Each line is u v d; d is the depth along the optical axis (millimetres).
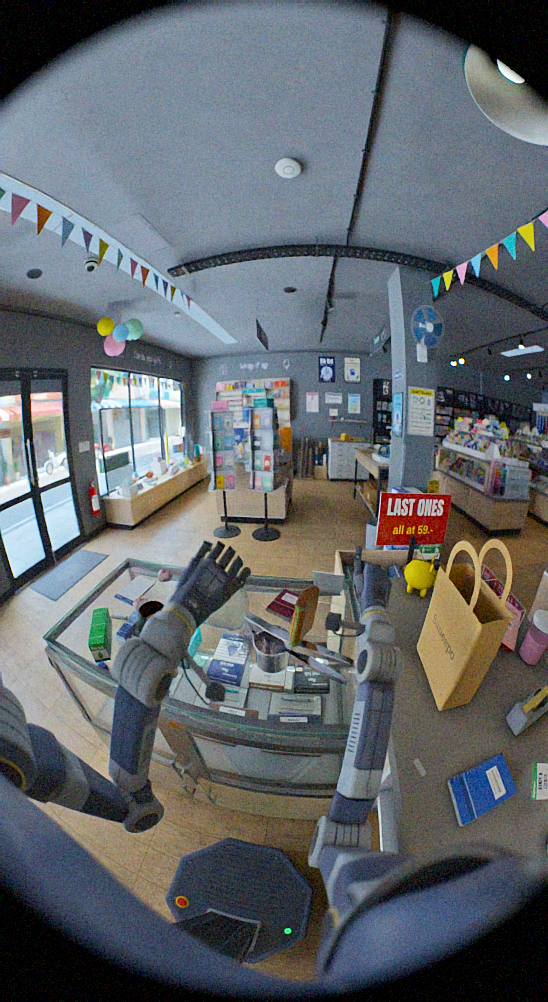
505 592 347
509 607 499
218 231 1621
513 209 560
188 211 1290
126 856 338
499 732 269
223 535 3486
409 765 298
